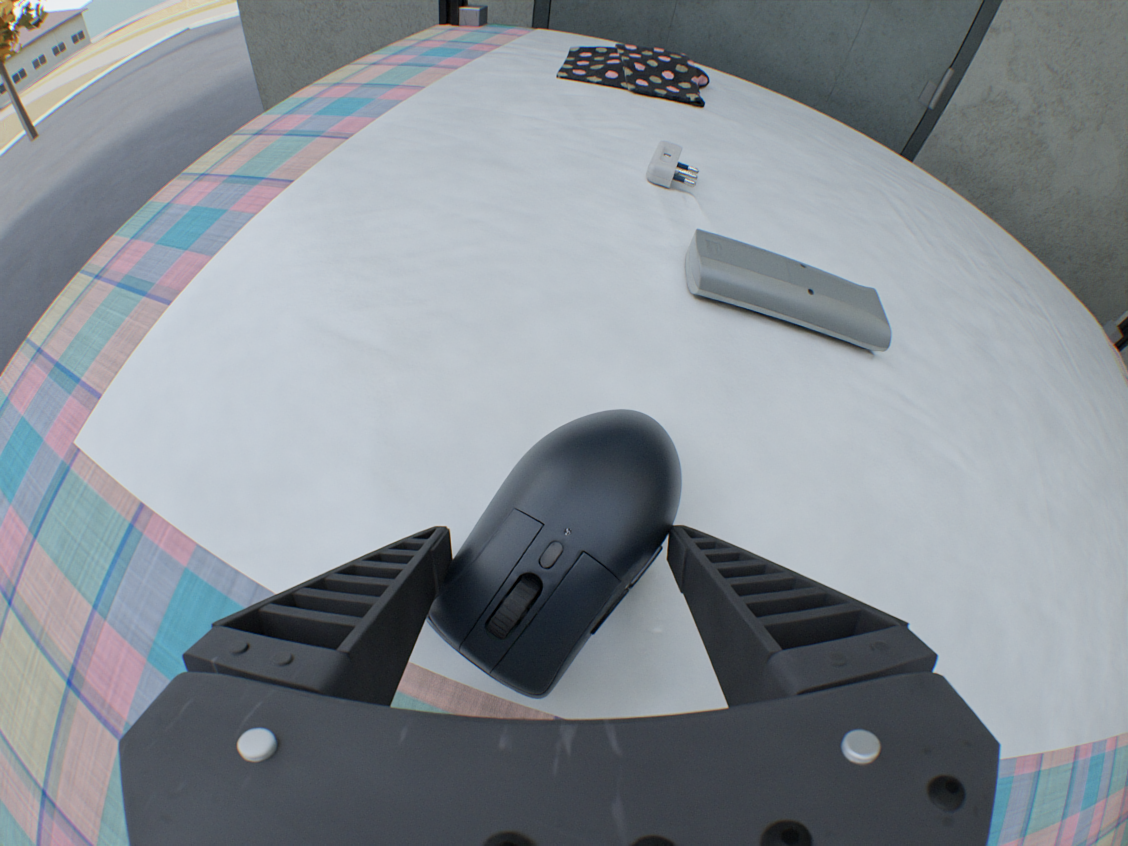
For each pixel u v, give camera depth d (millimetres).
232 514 168
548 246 265
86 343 203
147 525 159
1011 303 352
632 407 213
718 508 192
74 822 74
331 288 235
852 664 64
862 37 468
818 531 190
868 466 210
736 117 435
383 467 187
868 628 80
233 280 234
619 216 289
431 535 149
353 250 251
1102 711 118
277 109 371
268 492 175
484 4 639
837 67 542
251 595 154
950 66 417
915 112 532
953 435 230
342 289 235
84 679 116
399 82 405
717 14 549
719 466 202
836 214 345
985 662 155
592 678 154
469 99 378
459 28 557
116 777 97
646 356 229
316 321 222
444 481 187
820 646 72
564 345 227
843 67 536
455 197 284
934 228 393
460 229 267
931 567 183
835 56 525
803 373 237
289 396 199
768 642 76
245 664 67
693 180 330
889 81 511
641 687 153
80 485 160
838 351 250
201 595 149
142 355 202
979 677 151
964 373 264
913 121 549
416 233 262
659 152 312
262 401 196
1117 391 345
